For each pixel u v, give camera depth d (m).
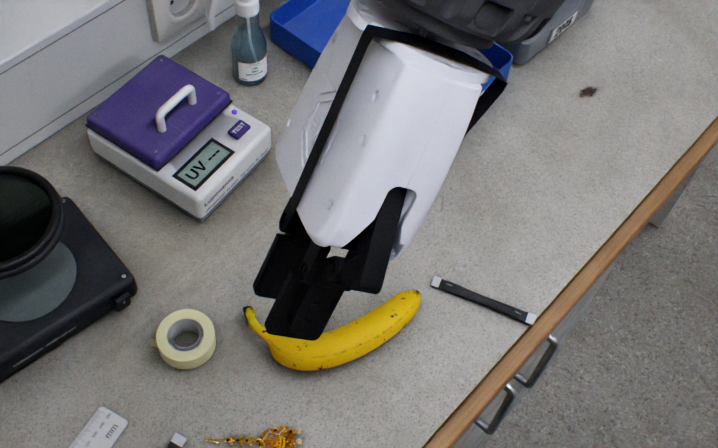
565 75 1.071
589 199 0.964
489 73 0.393
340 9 1.100
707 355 1.872
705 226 2.069
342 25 0.426
